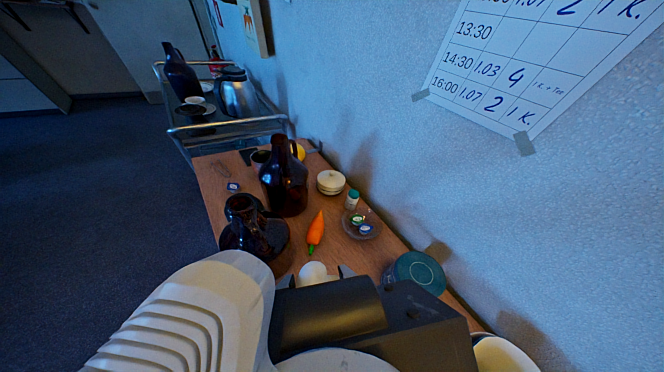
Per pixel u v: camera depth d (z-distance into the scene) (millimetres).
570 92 226
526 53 243
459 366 83
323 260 505
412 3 329
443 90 339
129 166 1711
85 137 1884
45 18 1830
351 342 80
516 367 327
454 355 83
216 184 631
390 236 586
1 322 934
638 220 221
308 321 85
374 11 391
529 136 270
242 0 777
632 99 196
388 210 608
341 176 636
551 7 215
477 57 284
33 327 937
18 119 1928
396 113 442
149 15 1945
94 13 1765
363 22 422
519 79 257
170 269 1193
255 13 723
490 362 351
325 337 82
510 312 396
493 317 435
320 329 83
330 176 618
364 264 513
